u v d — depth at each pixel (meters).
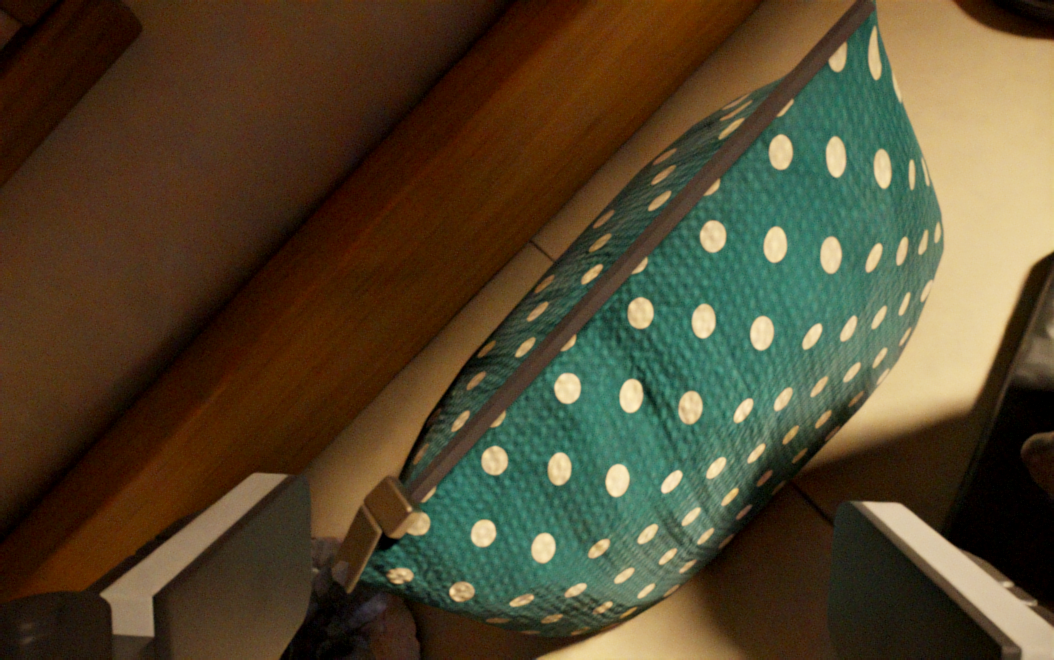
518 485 0.153
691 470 0.159
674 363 0.151
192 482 0.274
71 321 0.236
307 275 0.252
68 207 0.213
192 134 0.220
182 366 0.264
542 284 0.181
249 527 0.083
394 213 0.248
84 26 0.173
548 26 0.243
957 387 0.214
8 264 0.213
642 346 0.150
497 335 0.181
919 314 0.199
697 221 0.148
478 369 0.174
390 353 0.294
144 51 0.198
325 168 0.256
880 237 0.153
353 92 0.243
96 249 0.226
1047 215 0.219
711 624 0.220
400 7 0.234
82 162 0.207
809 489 0.221
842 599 0.095
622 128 0.289
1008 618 0.066
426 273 0.276
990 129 0.236
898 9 0.265
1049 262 0.215
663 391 0.152
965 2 0.255
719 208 0.148
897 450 0.215
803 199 0.150
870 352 0.181
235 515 0.085
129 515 0.265
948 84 0.247
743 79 0.284
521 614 0.172
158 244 0.237
